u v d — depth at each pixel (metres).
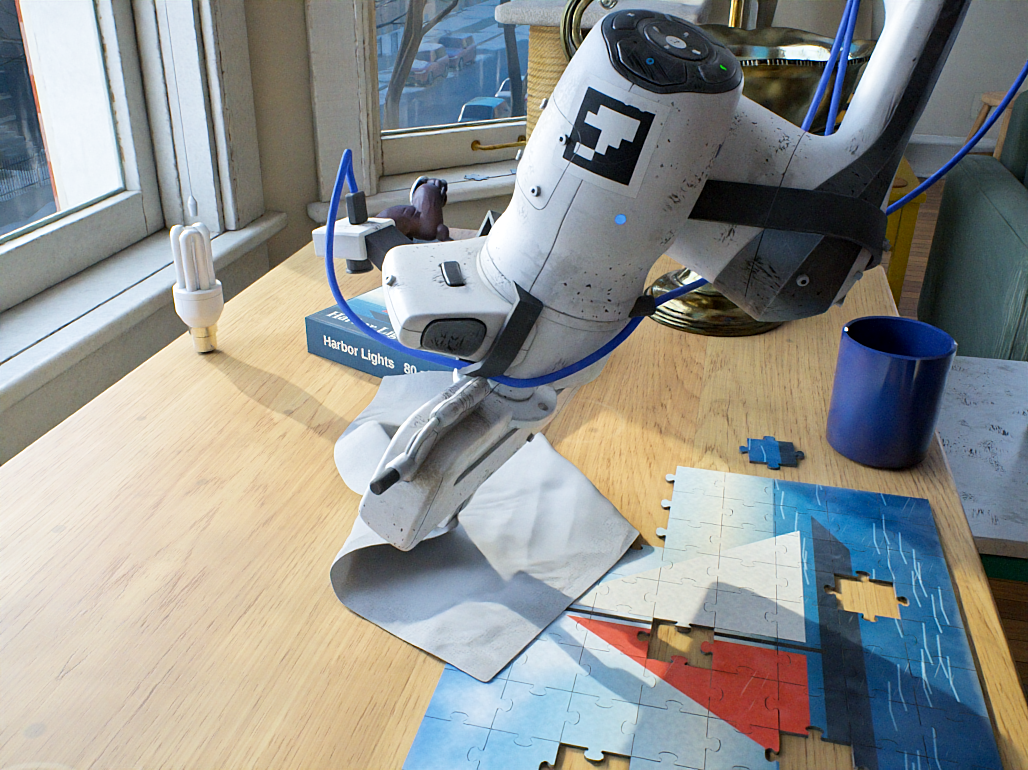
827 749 0.486
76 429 0.768
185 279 0.860
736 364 0.899
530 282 0.472
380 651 0.545
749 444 0.758
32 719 0.495
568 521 0.649
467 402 0.489
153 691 0.514
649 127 0.420
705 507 0.677
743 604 0.583
